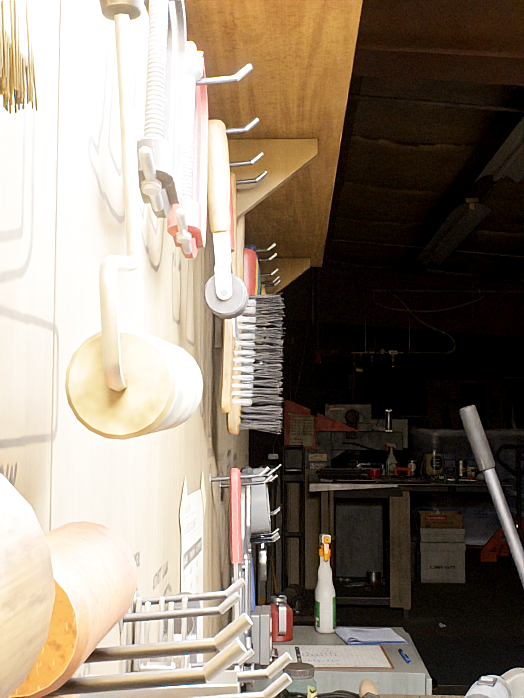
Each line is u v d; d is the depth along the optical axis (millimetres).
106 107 578
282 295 9925
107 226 581
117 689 319
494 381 16092
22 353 402
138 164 553
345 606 7576
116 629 610
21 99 255
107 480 581
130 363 354
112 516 597
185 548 973
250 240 1905
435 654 6049
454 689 5292
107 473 581
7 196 382
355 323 9769
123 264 361
